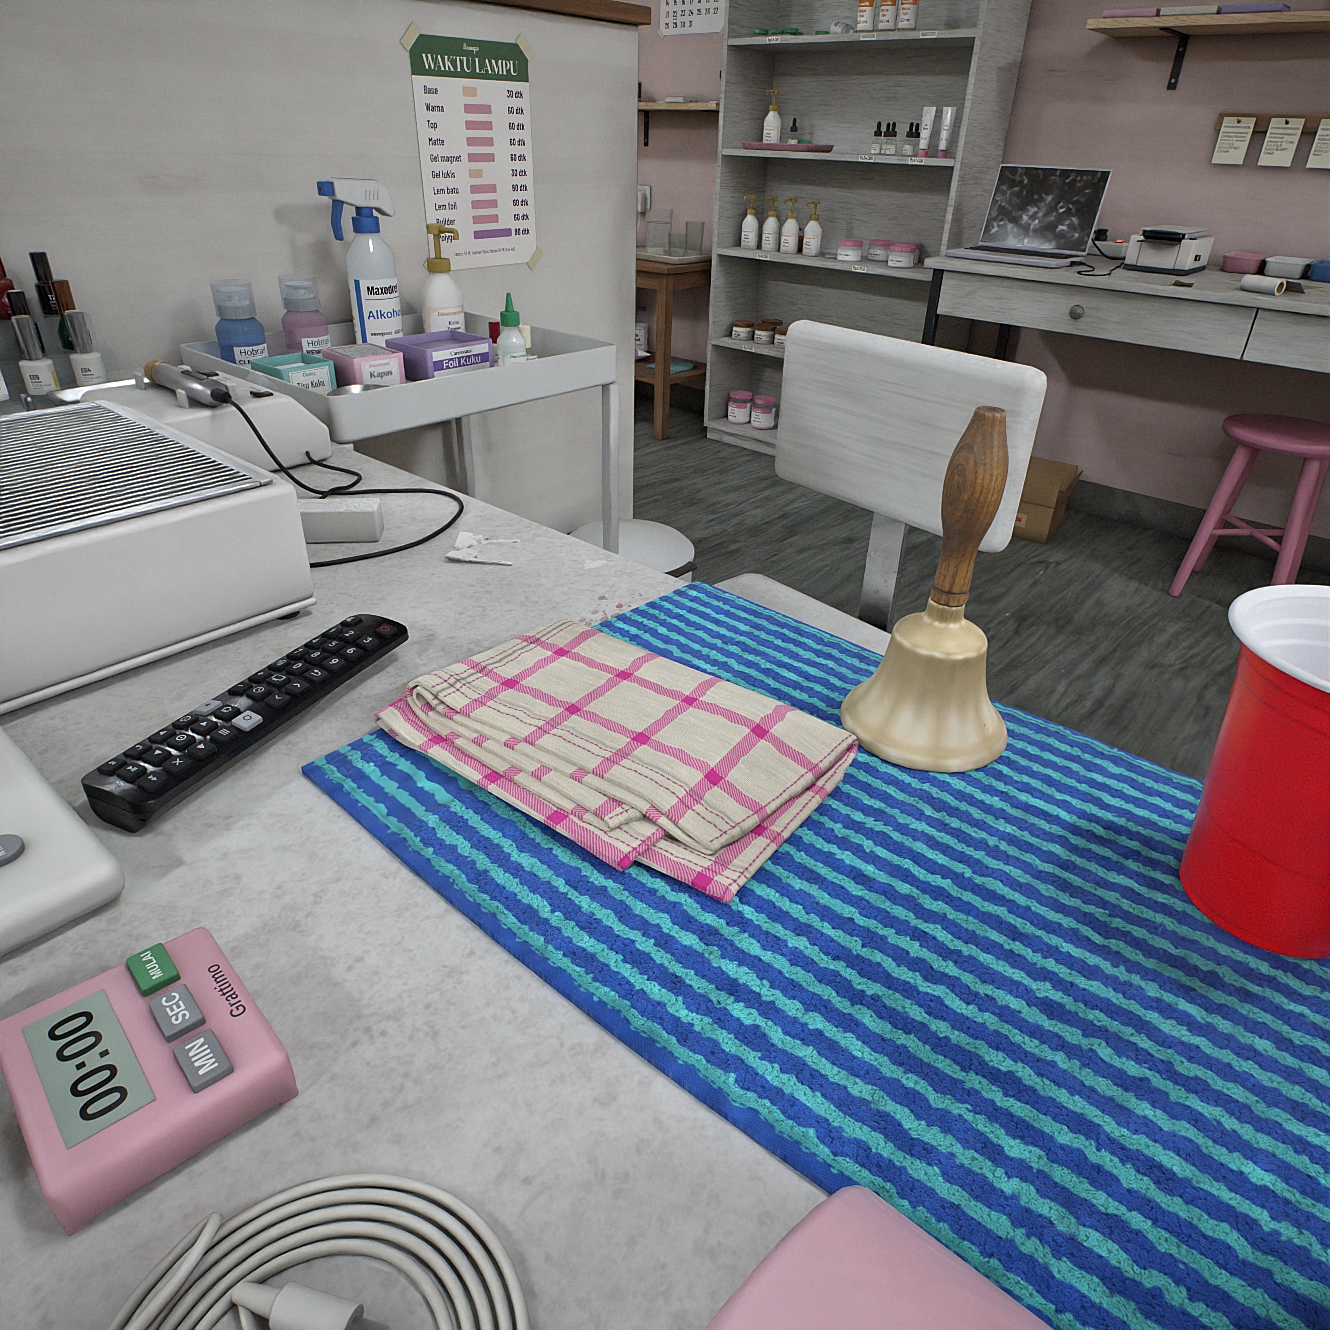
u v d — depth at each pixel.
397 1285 0.234
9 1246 0.239
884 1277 0.157
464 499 0.731
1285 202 2.337
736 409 3.450
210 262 1.125
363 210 1.158
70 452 0.534
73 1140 0.239
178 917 0.339
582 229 1.545
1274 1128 0.275
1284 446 2.108
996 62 2.513
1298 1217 0.252
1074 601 2.370
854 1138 0.268
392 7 1.181
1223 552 2.696
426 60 1.238
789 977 0.320
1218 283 2.135
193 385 0.712
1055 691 1.974
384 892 0.354
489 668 0.457
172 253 1.090
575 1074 0.288
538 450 1.649
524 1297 0.230
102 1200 0.239
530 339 1.222
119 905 0.344
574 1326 0.227
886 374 1.014
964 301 2.391
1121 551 2.677
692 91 3.333
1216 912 0.343
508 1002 0.311
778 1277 0.151
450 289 1.275
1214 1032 0.305
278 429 0.754
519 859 0.367
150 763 0.387
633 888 0.355
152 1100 0.250
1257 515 2.639
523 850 0.372
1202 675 2.055
